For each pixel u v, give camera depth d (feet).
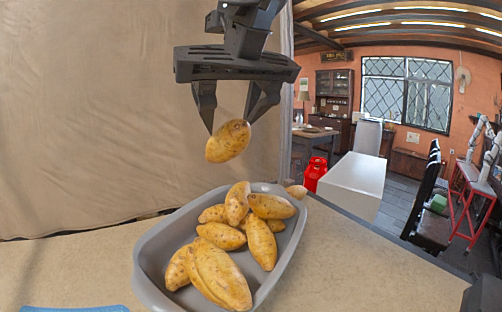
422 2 3.421
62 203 0.895
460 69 4.319
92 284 0.611
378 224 5.012
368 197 2.404
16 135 0.525
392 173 9.034
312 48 12.414
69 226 0.961
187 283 0.742
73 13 0.553
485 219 1.889
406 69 7.734
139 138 1.217
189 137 1.408
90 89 0.877
